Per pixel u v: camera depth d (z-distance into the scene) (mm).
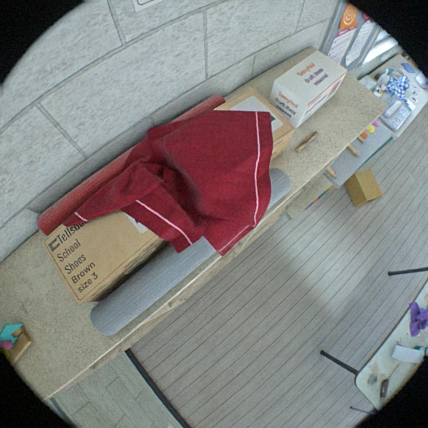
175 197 551
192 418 1651
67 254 459
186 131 546
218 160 522
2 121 323
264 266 2025
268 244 2085
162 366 1779
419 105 1626
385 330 1836
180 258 487
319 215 2167
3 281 543
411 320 1235
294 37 706
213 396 1707
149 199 494
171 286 497
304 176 633
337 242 2086
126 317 464
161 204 489
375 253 2050
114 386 1299
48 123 397
